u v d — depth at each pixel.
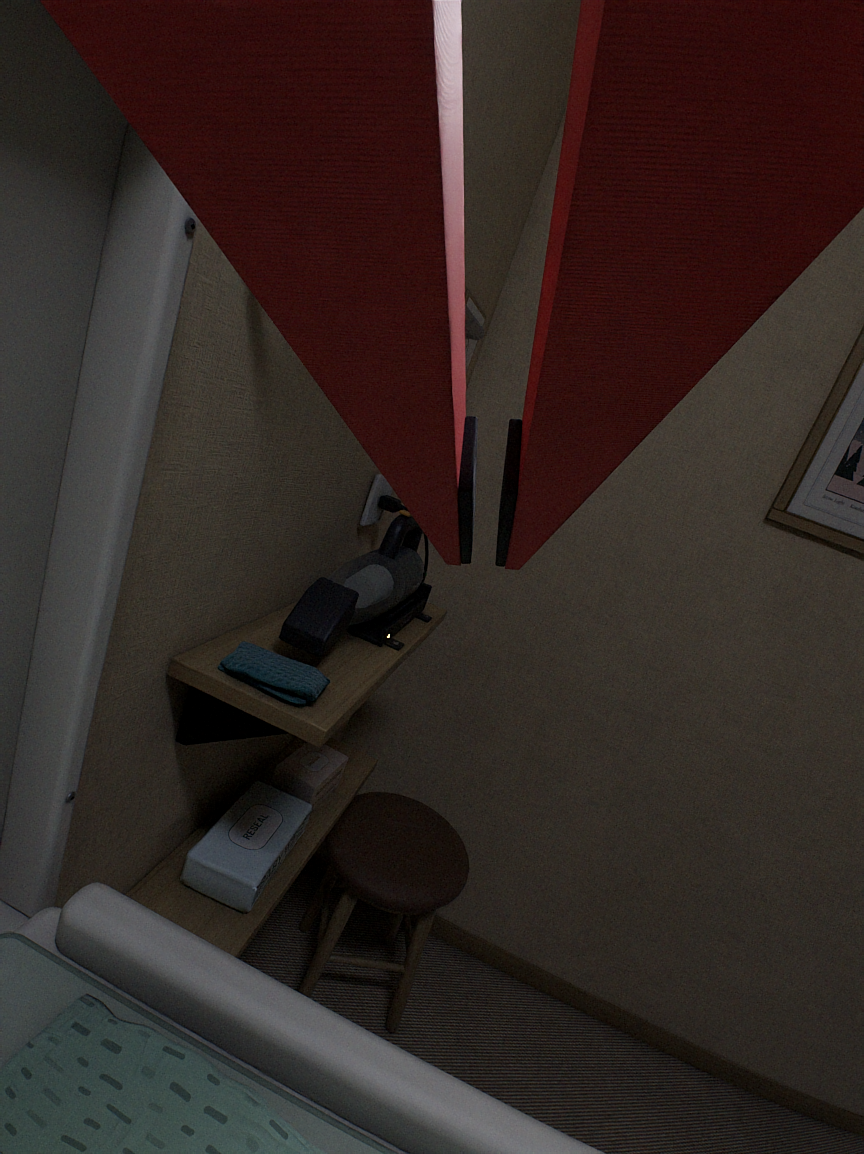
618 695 1.252
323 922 1.215
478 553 1.266
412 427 0.069
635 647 1.223
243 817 0.758
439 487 0.084
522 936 1.425
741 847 1.251
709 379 1.094
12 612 0.351
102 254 0.313
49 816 0.405
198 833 0.772
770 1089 1.339
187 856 0.681
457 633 1.313
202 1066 0.325
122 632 0.473
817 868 1.221
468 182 0.773
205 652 0.579
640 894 1.329
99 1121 0.288
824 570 1.109
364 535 0.955
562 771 1.317
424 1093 0.337
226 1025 0.350
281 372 0.538
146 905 0.653
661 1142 1.178
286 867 0.770
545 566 1.236
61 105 0.260
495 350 1.176
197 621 0.574
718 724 1.213
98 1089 0.301
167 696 0.578
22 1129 0.271
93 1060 0.313
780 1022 1.307
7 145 0.246
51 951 0.377
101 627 0.371
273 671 0.553
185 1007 0.356
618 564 1.199
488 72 0.693
